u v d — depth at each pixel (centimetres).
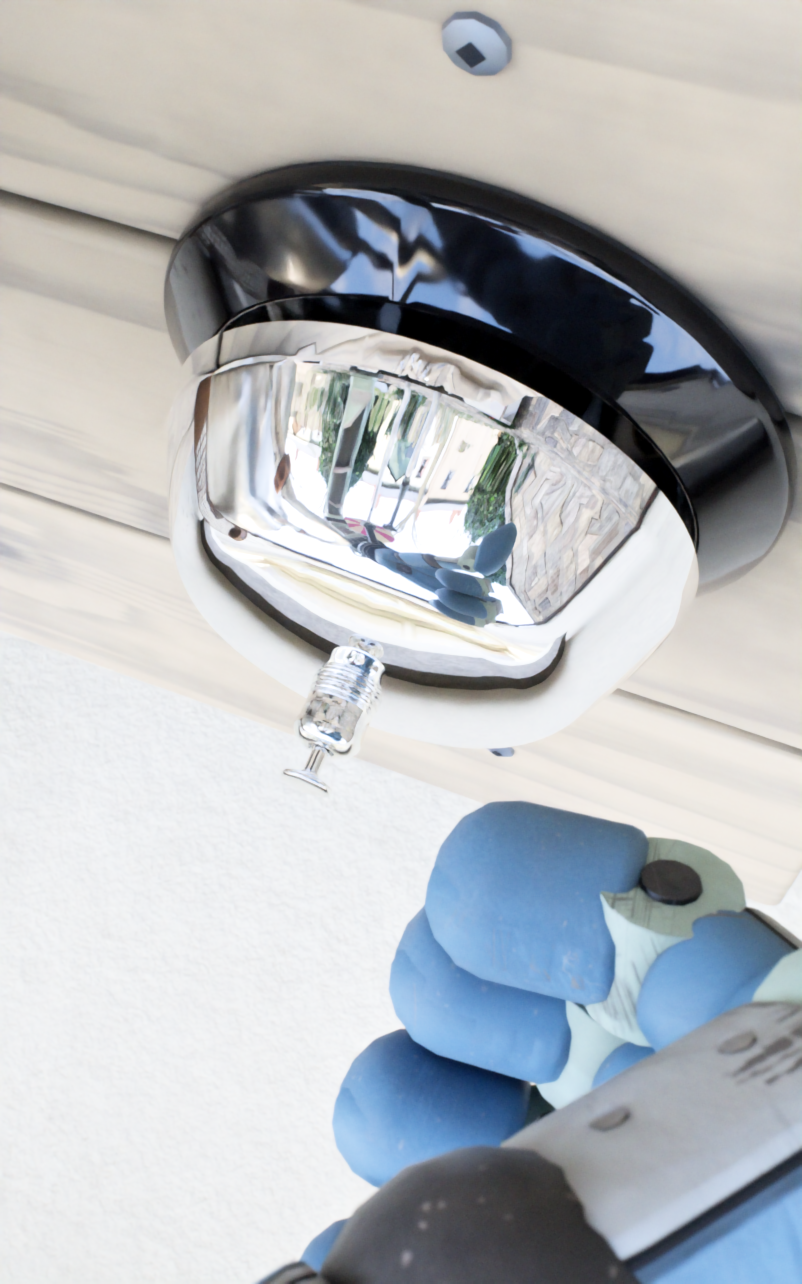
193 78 15.5
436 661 16.1
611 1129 7.6
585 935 11.4
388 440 15.1
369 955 38.9
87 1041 38.5
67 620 34.0
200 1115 37.5
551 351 15.4
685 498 17.3
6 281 20.9
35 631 35.8
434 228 15.1
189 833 40.7
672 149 13.7
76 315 21.0
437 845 40.0
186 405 16.9
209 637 31.1
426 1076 13.2
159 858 40.4
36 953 39.6
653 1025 11.1
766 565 19.7
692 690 24.1
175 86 15.7
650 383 15.6
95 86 16.2
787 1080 7.6
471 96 14.1
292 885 39.8
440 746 31.6
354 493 15.2
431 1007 12.8
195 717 42.1
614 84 13.3
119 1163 37.1
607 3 12.5
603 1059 12.5
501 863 11.7
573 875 11.5
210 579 16.9
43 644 36.5
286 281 16.2
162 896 40.0
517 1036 12.7
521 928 11.5
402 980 13.0
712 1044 8.1
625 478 15.6
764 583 20.1
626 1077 8.2
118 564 29.4
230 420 16.1
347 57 14.3
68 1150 37.4
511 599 15.5
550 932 11.5
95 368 22.2
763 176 13.6
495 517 15.2
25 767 41.9
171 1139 37.3
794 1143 7.4
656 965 11.1
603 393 15.6
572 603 15.8
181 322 18.4
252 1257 36.0
